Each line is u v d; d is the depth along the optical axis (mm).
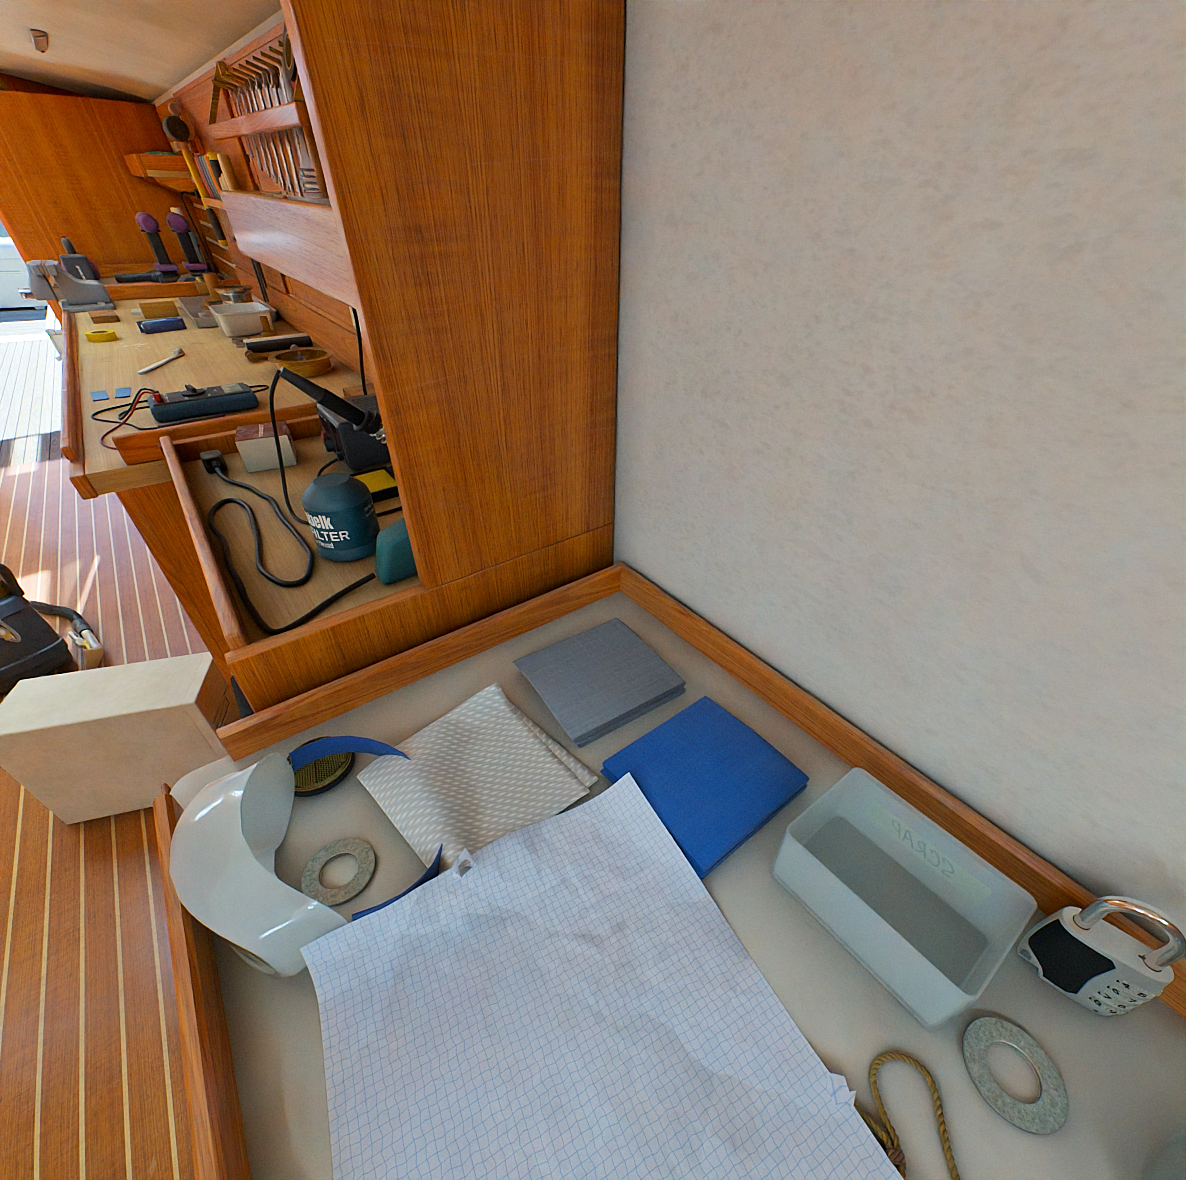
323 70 329
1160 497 277
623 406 582
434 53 356
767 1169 288
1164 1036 340
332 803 453
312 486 609
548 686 540
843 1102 306
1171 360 257
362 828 436
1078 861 376
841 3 307
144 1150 893
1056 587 326
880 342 354
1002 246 289
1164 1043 337
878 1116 307
